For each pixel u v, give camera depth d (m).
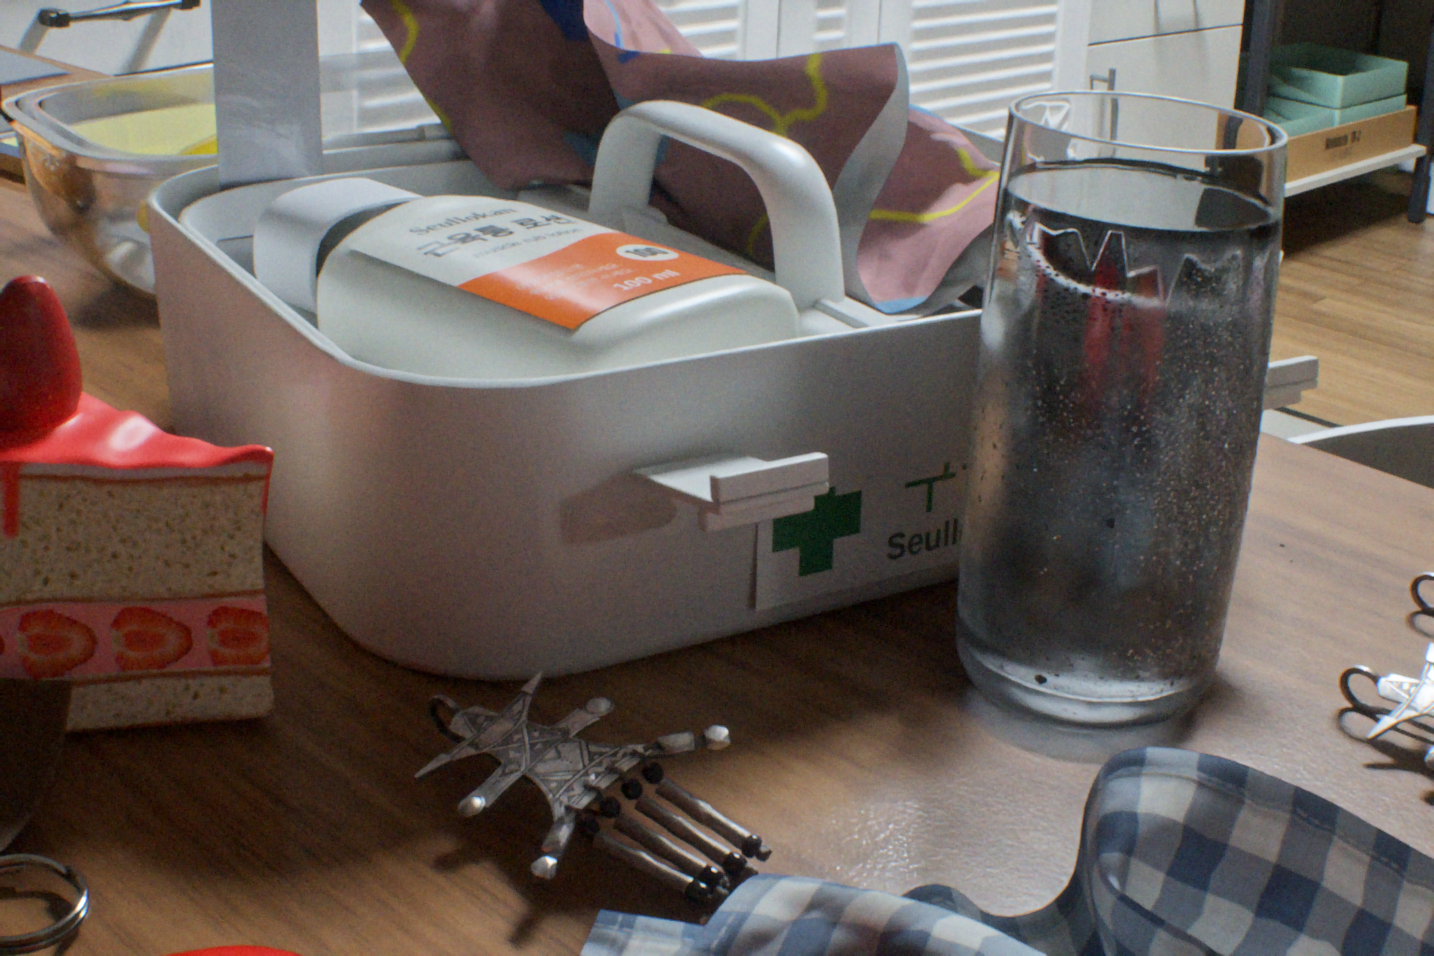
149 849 0.371
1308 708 0.445
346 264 0.489
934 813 0.398
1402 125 3.893
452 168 0.621
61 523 0.390
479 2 0.635
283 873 0.366
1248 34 4.230
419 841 0.380
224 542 0.400
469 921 0.355
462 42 0.629
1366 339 3.218
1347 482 0.582
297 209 0.530
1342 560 0.526
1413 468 0.988
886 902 0.303
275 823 0.383
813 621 0.480
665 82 0.583
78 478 0.387
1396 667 0.466
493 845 0.380
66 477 0.386
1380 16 4.882
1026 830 0.393
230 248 0.556
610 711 0.397
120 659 0.404
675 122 0.544
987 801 0.403
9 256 0.761
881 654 0.464
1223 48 3.156
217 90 0.576
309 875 0.366
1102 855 0.305
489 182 0.630
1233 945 0.309
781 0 2.247
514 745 0.390
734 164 0.606
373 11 0.636
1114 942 0.307
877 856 0.382
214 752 0.407
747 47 2.226
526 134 0.614
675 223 0.628
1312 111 3.691
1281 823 0.315
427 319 0.466
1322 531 0.545
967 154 0.631
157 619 0.403
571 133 0.624
